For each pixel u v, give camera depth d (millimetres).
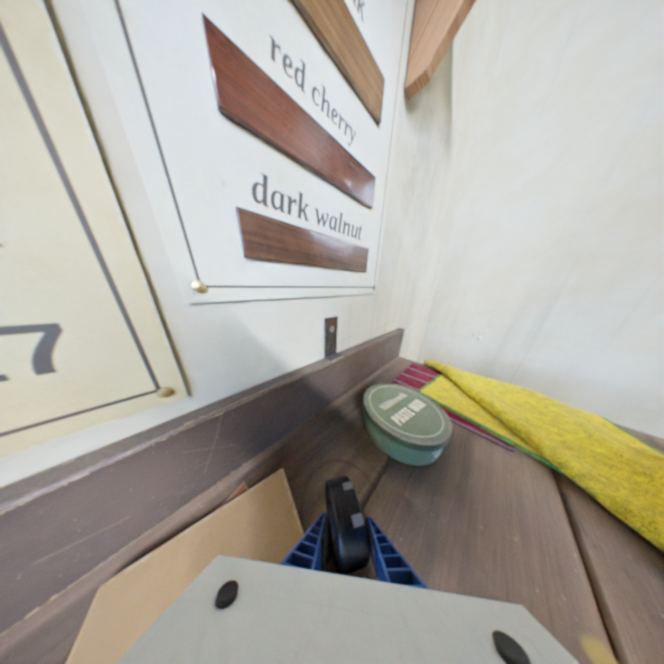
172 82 84
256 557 107
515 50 377
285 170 133
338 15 124
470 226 501
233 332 143
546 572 105
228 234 118
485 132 437
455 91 299
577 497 142
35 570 87
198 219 105
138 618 87
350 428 214
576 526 125
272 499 136
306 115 128
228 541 114
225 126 102
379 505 137
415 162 272
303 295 181
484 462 171
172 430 115
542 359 454
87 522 96
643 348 345
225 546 111
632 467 149
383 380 329
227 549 110
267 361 177
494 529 123
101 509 99
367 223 223
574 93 338
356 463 171
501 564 108
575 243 376
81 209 76
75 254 78
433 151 304
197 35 85
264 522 123
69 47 67
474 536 120
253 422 161
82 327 85
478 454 180
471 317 551
